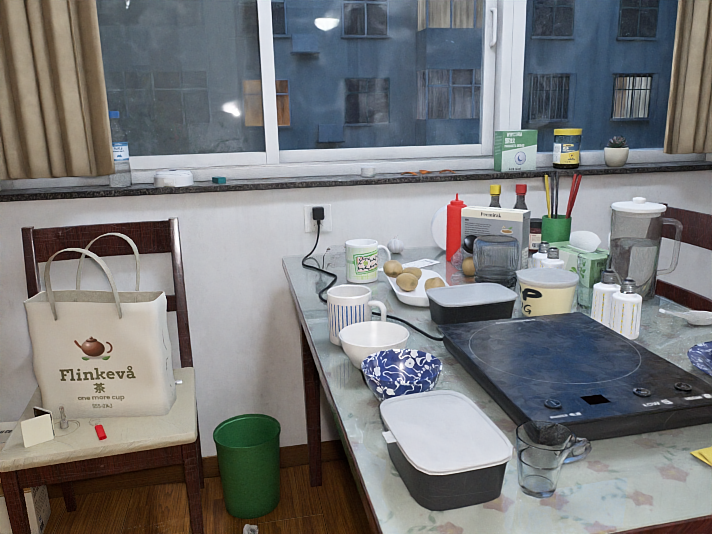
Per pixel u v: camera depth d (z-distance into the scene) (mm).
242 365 1881
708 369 892
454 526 600
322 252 1846
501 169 1906
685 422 742
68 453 1303
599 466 696
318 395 1810
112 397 1427
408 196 1860
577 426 711
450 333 990
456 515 617
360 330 1003
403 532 593
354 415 828
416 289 1374
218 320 1830
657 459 707
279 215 1790
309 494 1852
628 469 688
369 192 1831
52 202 1650
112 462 1347
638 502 630
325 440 2008
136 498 1848
